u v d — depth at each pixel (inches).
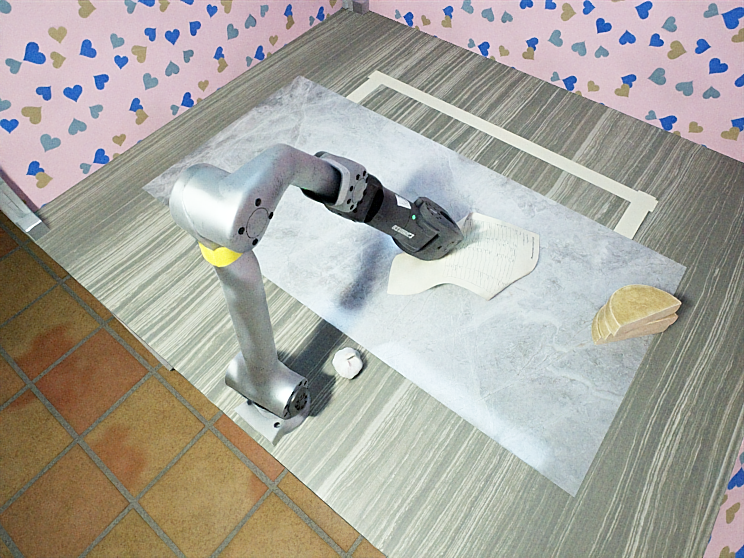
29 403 63.67
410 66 51.74
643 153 44.01
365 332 34.02
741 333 33.77
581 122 46.46
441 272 34.61
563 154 43.99
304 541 54.53
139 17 39.28
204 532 55.09
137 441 60.87
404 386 31.84
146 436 61.22
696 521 27.19
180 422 62.18
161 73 43.57
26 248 78.24
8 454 60.01
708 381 31.83
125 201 41.19
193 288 36.22
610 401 31.11
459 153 44.15
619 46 43.23
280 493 57.45
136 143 45.26
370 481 28.58
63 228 39.58
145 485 57.96
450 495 28.11
